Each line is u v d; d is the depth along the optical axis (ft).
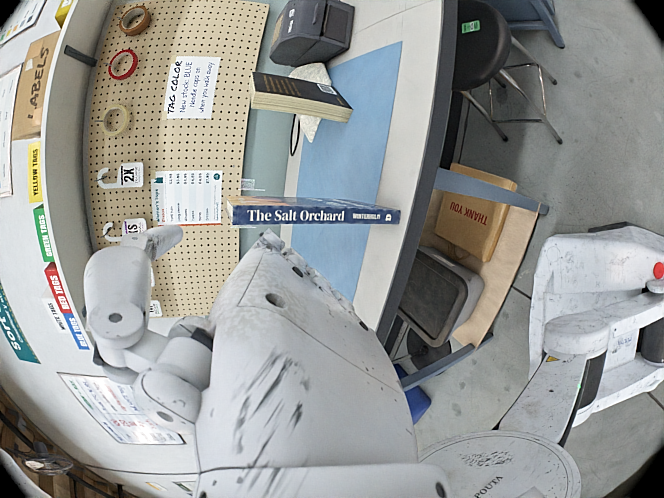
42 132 0.853
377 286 1.374
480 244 2.813
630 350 0.701
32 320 1.703
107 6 0.884
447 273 2.630
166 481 4.862
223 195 2.564
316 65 1.730
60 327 1.532
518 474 0.261
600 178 1.642
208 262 2.793
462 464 0.379
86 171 1.741
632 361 0.649
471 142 3.500
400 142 1.139
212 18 1.623
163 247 0.319
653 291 0.552
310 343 0.187
